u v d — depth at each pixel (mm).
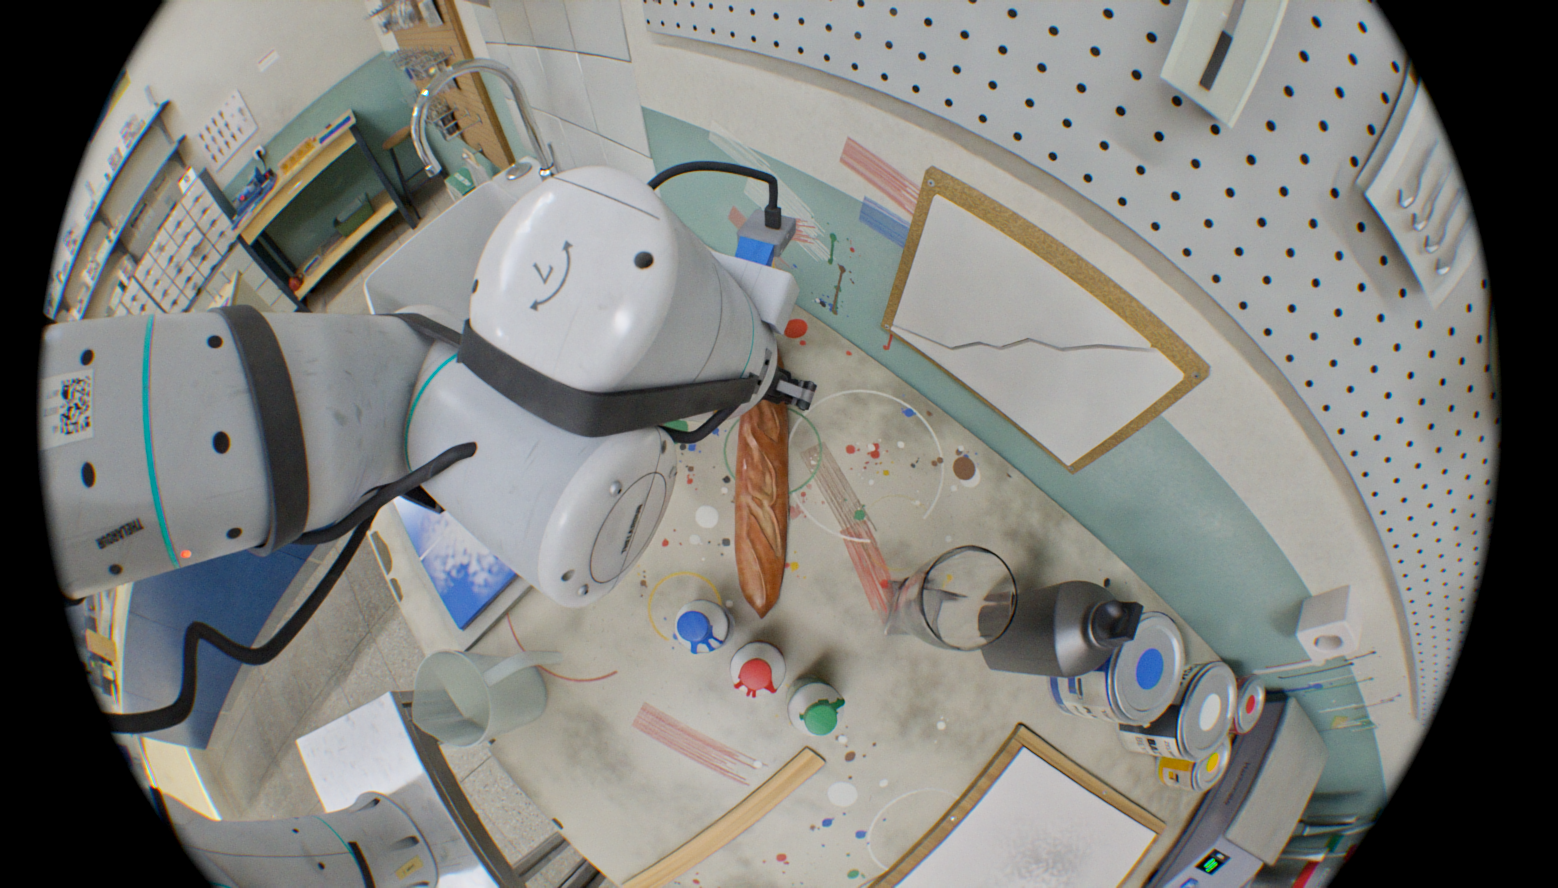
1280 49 54
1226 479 247
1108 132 173
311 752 276
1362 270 75
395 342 176
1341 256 86
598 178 147
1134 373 264
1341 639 124
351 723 318
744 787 330
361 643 1095
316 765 268
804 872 283
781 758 344
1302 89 58
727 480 472
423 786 299
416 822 270
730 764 341
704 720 362
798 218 459
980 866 261
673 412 191
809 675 382
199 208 828
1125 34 123
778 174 428
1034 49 169
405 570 417
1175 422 269
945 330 396
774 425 466
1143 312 237
